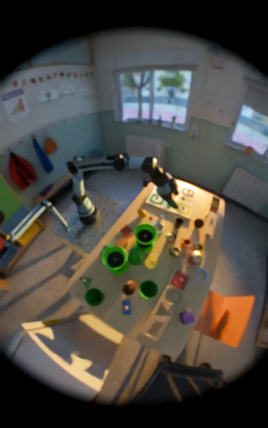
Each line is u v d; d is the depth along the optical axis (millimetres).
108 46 666
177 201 870
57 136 1420
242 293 948
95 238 758
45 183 1640
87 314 895
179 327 402
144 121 1750
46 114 1056
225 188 1646
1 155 816
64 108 1220
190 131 1431
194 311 443
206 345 669
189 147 1635
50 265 1232
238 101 768
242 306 458
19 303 858
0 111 504
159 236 712
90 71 1047
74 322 610
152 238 593
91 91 1361
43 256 1297
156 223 759
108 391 370
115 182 2178
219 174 1657
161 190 430
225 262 1223
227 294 982
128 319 440
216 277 1126
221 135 1213
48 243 1419
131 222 776
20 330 237
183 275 548
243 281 1035
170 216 801
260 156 1081
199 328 560
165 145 1796
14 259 1134
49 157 1493
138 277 569
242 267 1148
